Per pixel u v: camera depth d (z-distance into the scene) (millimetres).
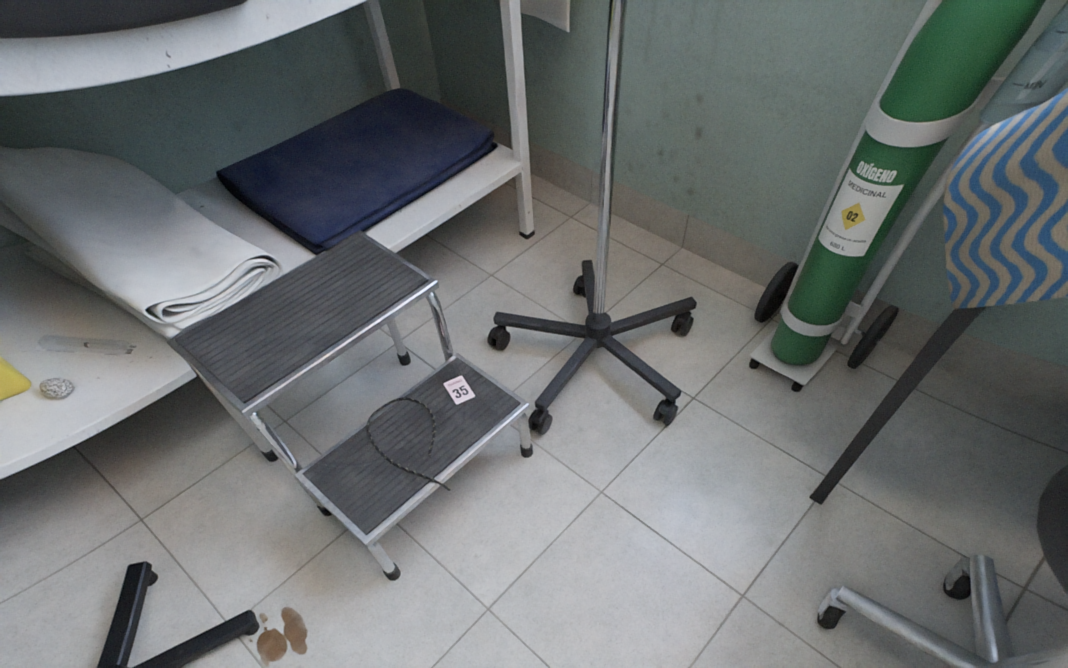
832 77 1116
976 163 602
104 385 1090
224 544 1147
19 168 1178
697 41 1234
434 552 1119
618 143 1524
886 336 1358
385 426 1068
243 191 1354
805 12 1093
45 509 1208
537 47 1514
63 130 1331
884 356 1351
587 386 1338
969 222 628
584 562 1095
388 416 1081
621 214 1673
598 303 1232
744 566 1080
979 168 600
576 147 1631
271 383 897
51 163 1207
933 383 1301
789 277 1333
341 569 1107
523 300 1508
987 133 608
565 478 1200
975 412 1253
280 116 1571
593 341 1296
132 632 1024
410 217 1350
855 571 1068
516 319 1344
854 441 980
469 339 1436
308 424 1306
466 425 1062
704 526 1128
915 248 1198
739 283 1509
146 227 1167
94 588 1110
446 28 1696
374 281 1020
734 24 1172
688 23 1227
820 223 1156
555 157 1710
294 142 1440
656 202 1560
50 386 1058
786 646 998
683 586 1063
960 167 613
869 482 1169
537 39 1500
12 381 1060
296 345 939
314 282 1024
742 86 1225
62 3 776
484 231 1673
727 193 1399
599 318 1268
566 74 1502
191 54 876
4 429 1038
